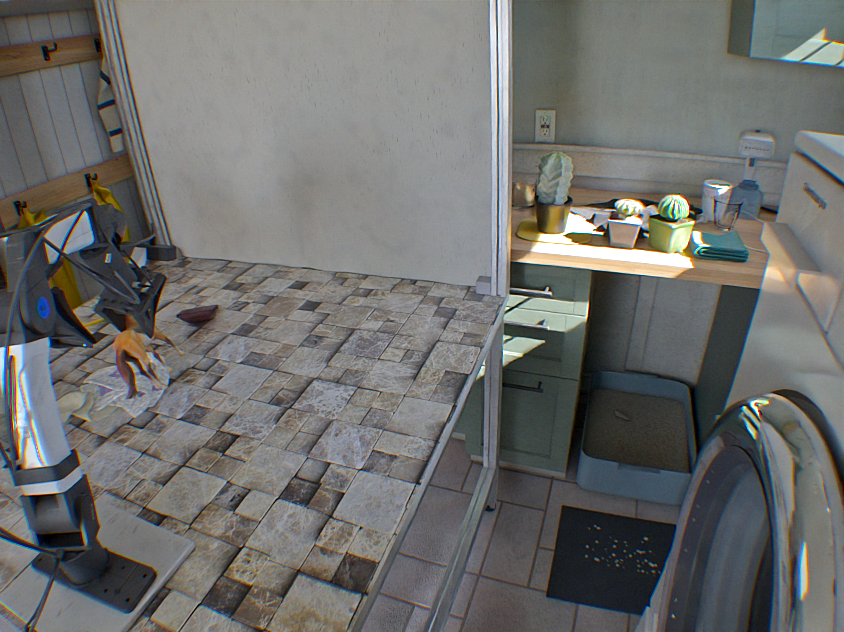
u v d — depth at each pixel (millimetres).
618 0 1455
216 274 1528
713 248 1200
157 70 1357
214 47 1264
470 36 1048
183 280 1507
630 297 1931
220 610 595
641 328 1966
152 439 888
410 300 1302
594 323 2041
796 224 500
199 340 1190
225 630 571
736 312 1516
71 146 1747
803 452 362
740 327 1451
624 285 1917
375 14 1091
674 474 1567
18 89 1500
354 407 945
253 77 1272
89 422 934
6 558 647
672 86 1523
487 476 1563
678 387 1975
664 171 1654
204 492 775
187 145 1455
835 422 365
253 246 1554
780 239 494
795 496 337
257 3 1167
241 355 1122
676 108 1552
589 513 1641
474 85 1099
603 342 2068
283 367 1073
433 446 845
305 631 571
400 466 809
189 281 1497
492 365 1399
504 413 1655
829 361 394
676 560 670
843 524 301
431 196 1270
